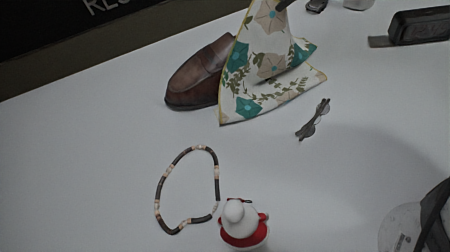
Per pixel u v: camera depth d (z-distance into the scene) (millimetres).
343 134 469
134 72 651
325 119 493
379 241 360
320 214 397
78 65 1179
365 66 555
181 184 458
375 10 659
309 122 484
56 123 588
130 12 1103
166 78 621
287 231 390
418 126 457
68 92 644
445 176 402
